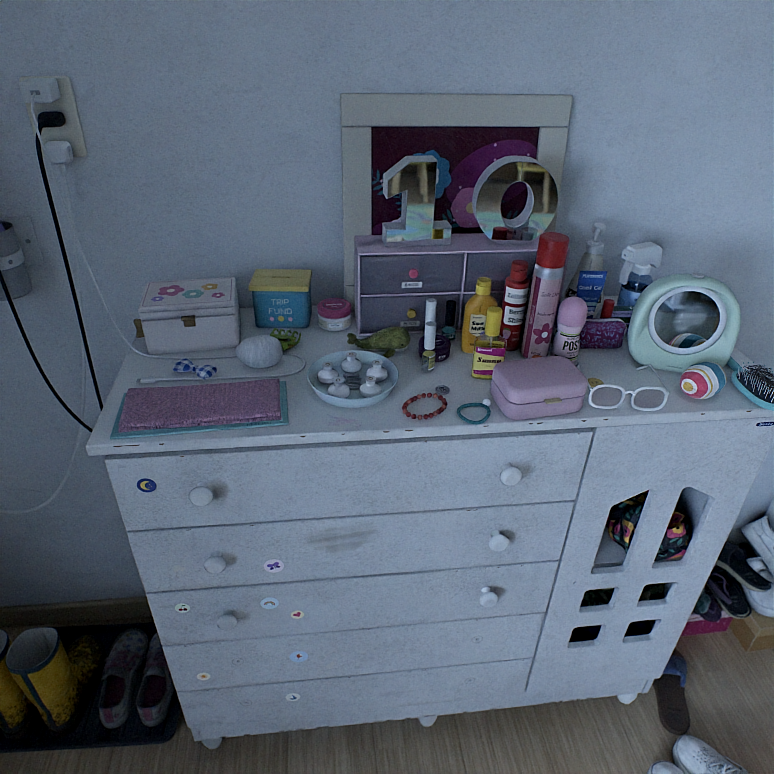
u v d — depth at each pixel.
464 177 1.076
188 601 1.028
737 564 1.602
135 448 0.828
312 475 0.906
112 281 1.129
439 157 1.055
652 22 0.993
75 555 1.500
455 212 1.103
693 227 1.206
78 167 1.014
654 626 1.256
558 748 1.377
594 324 1.040
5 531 1.431
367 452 0.894
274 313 1.081
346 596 1.069
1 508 1.392
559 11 0.969
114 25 0.910
